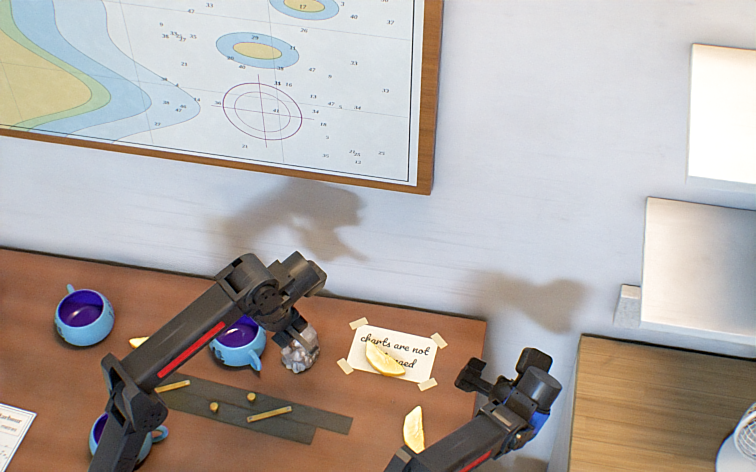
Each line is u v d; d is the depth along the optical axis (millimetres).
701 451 2103
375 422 2138
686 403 2162
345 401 2165
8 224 2335
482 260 2144
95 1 1773
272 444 2112
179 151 2019
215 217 2190
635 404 2161
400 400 2166
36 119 2022
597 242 2043
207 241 2257
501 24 1690
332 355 2226
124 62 1867
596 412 2151
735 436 1875
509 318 2277
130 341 2229
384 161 1941
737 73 1615
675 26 1637
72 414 2151
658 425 2135
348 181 2000
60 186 2202
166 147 2017
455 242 2117
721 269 1831
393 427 2132
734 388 2182
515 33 1699
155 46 1825
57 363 2218
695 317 1776
